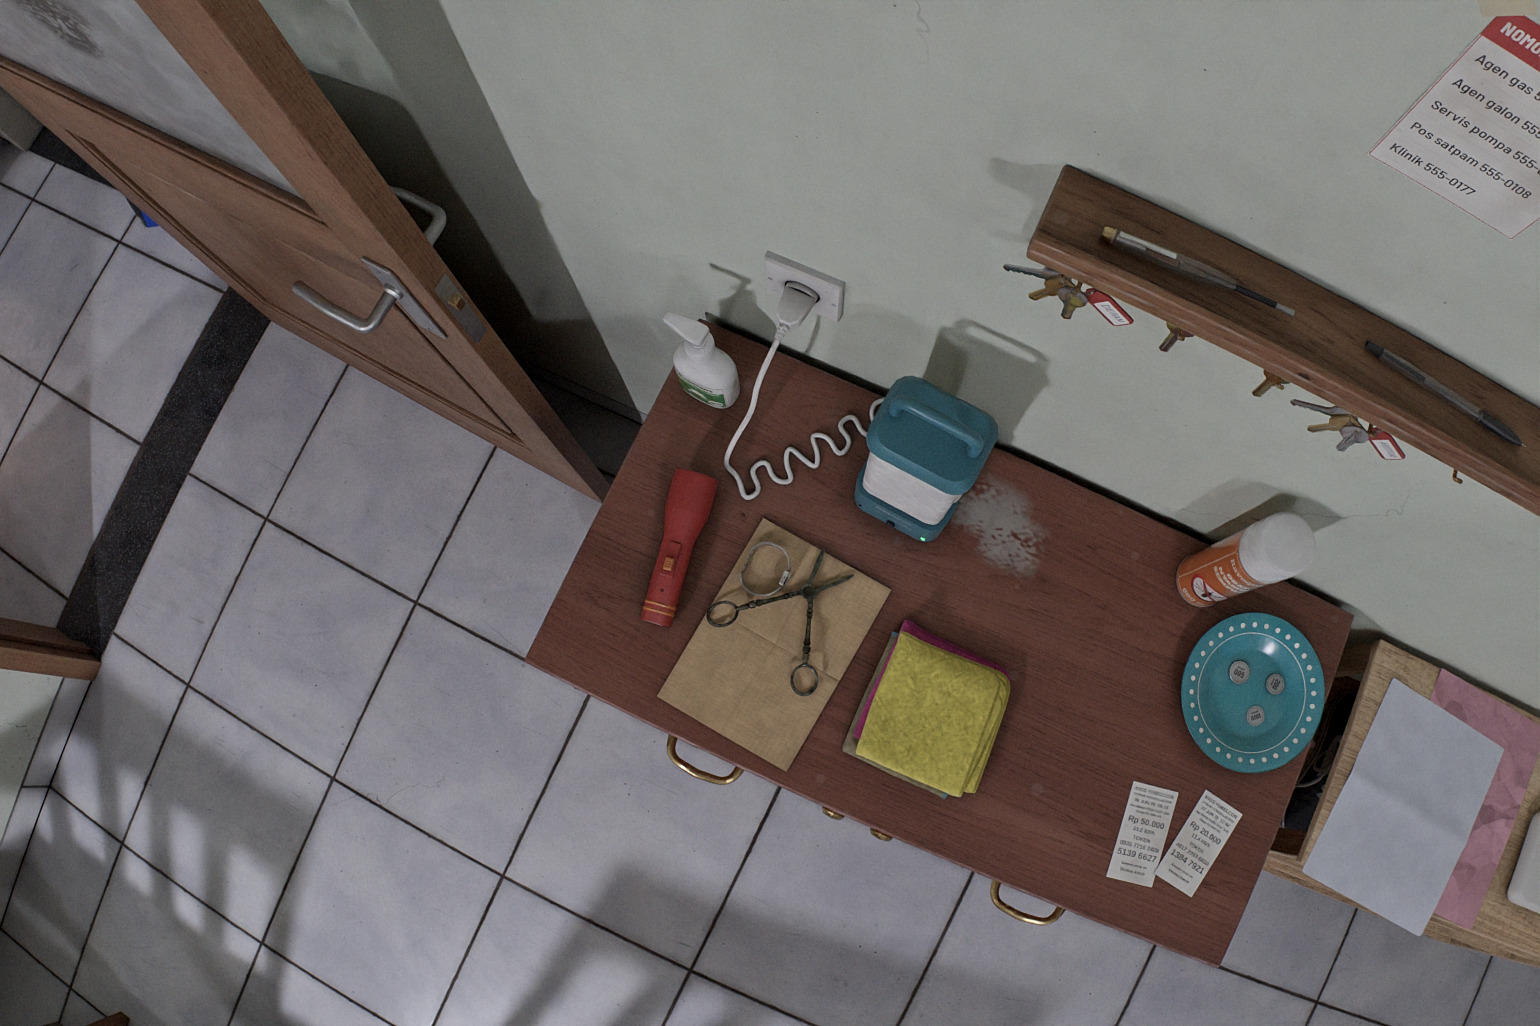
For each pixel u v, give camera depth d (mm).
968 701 1134
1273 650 1155
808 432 1233
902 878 1870
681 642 1180
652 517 1213
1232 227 641
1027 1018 1801
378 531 2034
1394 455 733
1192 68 523
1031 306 886
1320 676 1133
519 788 1917
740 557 1197
